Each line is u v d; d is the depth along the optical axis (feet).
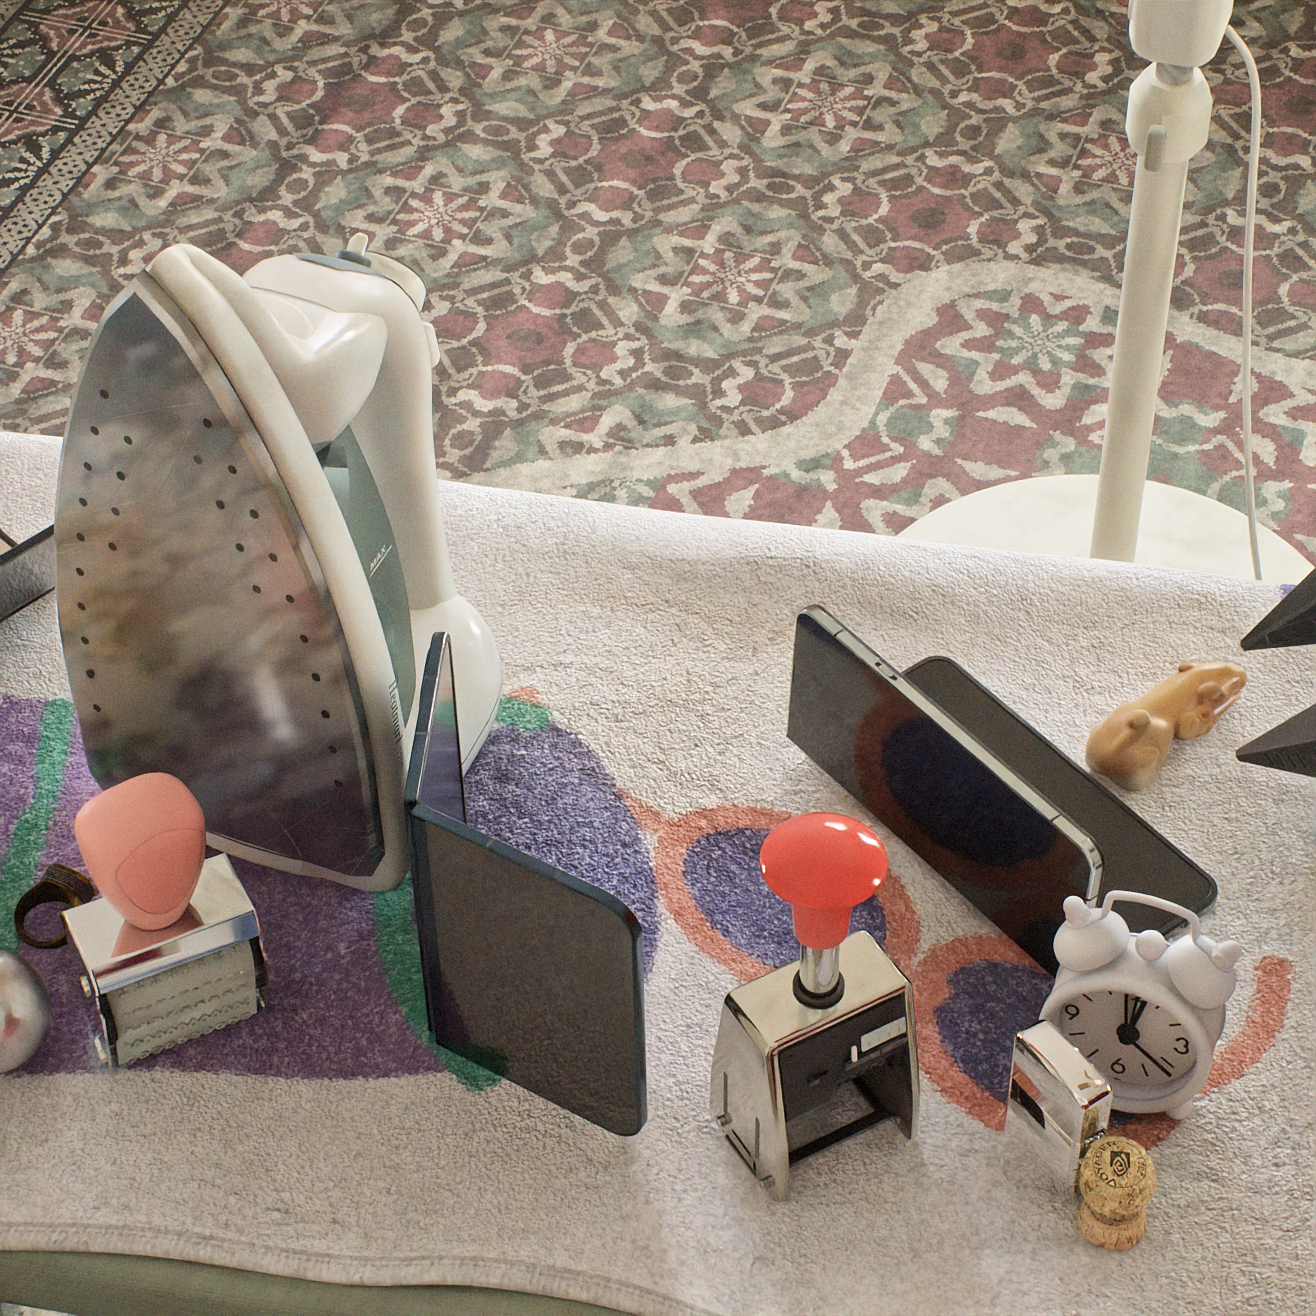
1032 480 8.298
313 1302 3.184
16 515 4.038
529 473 8.491
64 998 3.460
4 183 9.502
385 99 9.794
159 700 3.388
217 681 3.319
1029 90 9.773
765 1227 3.222
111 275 9.161
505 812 3.652
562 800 3.664
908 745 3.460
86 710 3.459
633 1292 3.165
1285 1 10.115
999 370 8.778
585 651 3.844
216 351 3.001
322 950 3.504
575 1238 3.213
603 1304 3.167
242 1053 3.400
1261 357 8.801
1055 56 9.907
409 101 9.784
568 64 9.919
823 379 8.761
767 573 3.902
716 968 3.476
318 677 3.240
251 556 3.144
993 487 8.287
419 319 3.420
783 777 3.685
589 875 3.579
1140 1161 3.127
